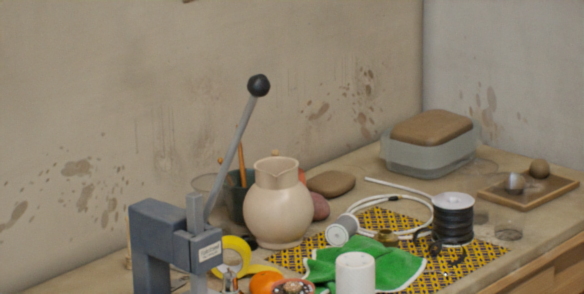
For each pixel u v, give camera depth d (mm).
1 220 2707
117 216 2925
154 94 2926
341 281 2576
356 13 3342
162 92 2942
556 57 3299
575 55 3261
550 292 3007
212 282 2785
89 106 2805
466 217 2890
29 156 2723
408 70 3539
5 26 2612
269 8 3120
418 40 3541
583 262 3124
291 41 3197
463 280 2766
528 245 2907
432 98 3588
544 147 3393
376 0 3385
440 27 3508
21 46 2649
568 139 3340
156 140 2960
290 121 3256
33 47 2671
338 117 3380
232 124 3118
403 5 3465
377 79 3456
